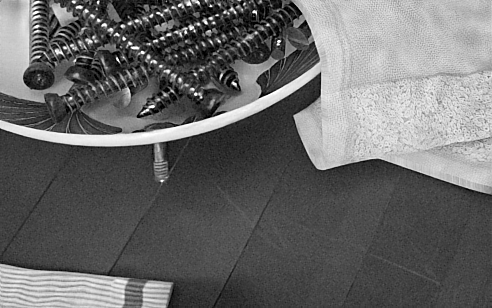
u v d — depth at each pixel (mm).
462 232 410
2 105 433
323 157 412
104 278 407
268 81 438
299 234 417
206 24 435
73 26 468
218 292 403
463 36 438
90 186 444
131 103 456
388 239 412
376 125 411
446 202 420
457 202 419
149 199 435
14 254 426
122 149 455
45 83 444
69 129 425
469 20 442
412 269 402
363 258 407
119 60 430
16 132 401
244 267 410
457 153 427
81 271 416
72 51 425
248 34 431
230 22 462
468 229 409
